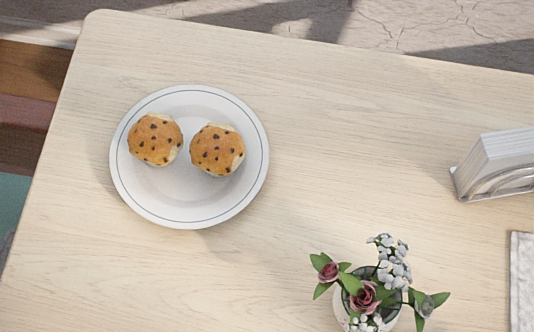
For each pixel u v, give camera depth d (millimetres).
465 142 1005
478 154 881
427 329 897
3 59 1891
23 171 1333
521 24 1525
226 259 926
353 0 1544
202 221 924
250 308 901
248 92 1027
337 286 868
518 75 1052
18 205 1240
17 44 1911
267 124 1007
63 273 912
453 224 955
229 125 930
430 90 1037
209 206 936
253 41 1062
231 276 917
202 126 995
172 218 925
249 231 942
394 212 959
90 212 946
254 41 1062
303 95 1027
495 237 949
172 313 895
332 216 954
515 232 948
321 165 984
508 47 1607
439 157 994
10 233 1215
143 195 939
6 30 1887
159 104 993
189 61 1045
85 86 1023
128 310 895
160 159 915
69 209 947
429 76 1047
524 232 953
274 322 895
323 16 1614
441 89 1038
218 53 1052
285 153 989
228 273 918
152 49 1051
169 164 971
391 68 1050
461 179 950
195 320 893
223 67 1042
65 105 1009
